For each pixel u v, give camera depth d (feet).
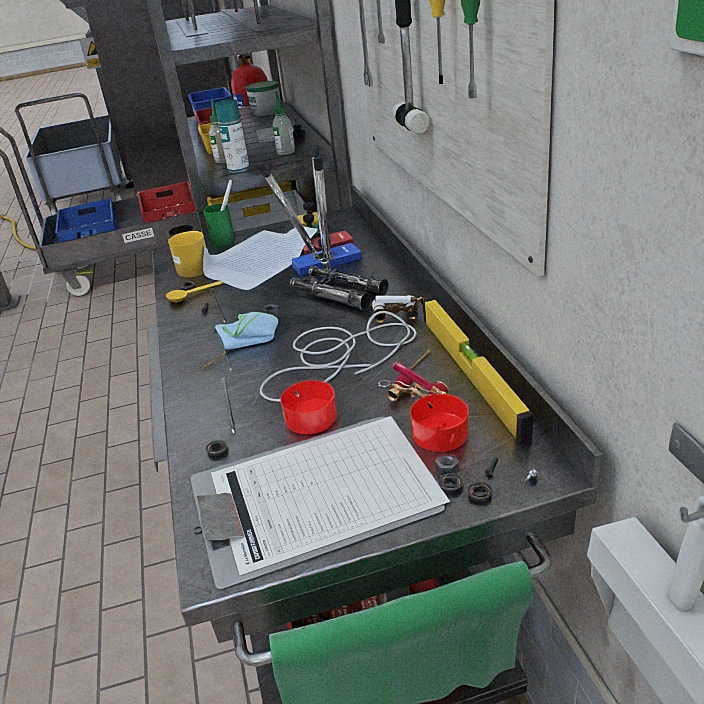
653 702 3.133
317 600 2.912
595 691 3.714
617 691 3.486
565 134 2.750
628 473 2.901
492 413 3.548
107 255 11.973
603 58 2.387
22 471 8.216
